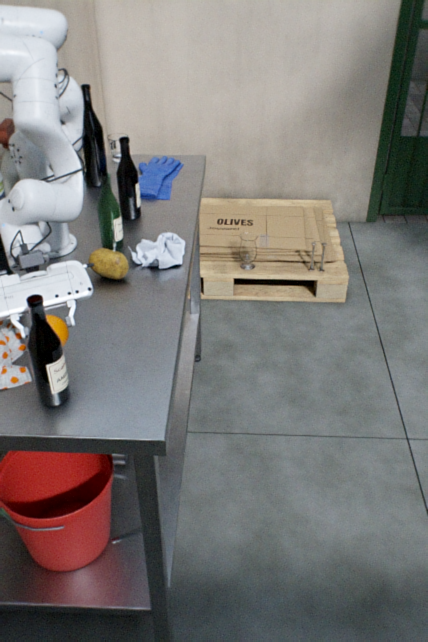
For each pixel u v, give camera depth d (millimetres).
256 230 3149
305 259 2974
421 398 2444
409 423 2336
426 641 1688
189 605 1770
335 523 1987
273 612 1753
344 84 3168
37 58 1130
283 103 3238
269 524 1984
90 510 1456
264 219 3244
